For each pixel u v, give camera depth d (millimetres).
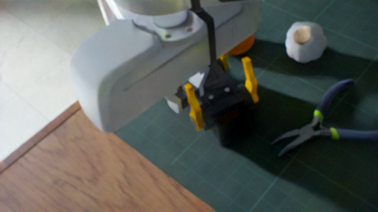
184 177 448
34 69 1936
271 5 617
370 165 433
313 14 593
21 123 1732
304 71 526
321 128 469
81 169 473
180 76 390
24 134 1692
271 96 506
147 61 353
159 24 358
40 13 2212
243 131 465
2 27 2170
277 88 513
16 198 458
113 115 354
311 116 481
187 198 435
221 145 464
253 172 443
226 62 502
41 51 2012
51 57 1976
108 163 474
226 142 463
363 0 601
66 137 505
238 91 455
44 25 2141
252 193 427
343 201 411
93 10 2177
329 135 453
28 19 2190
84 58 334
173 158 465
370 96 490
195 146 472
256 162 450
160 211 430
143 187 450
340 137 448
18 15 2223
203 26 357
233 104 443
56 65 1936
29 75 1913
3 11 2262
